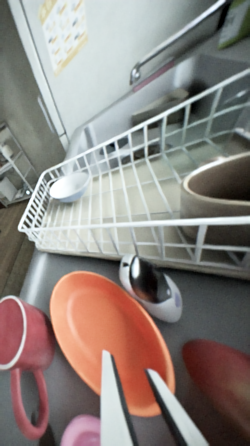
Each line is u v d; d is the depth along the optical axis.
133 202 0.283
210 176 0.160
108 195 0.337
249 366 0.109
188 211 0.158
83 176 0.356
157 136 0.605
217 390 0.110
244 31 0.436
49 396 0.187
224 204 0.127
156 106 0.655
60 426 0.169
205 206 0.139
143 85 0.652
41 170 2.101
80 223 0.332
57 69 0.793
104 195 0.345
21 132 1.749
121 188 0.307
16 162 2.181
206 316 0.155
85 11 0.646
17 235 1.809
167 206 0.223
